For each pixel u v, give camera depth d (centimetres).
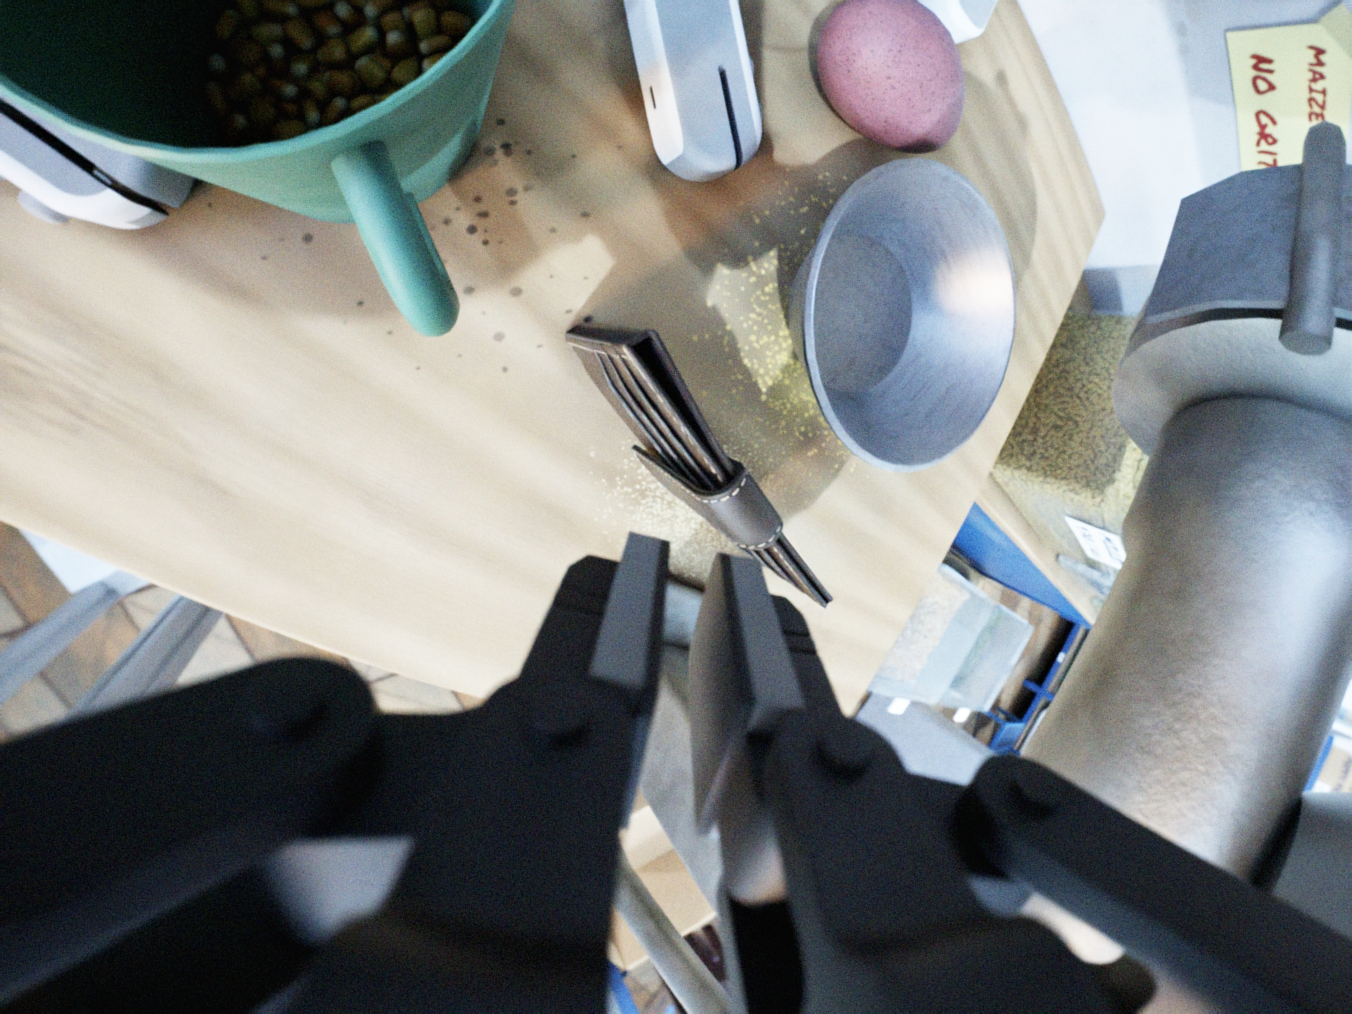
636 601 5.3
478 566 15.7
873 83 16.0
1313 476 6.7
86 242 5.9
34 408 5.7
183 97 5.5
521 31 11.8
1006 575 92.0
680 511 20.6
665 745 15.2
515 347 15.0
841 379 24.0
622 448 18.4
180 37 5.1
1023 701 315.6
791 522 24.6
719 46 13.8
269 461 10.5
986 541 67.8
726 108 15.2
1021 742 286.3
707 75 13.9
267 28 6.6
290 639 65.9
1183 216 9.3
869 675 32.3
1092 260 46.8
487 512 15.6
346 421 11.9
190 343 8.3
